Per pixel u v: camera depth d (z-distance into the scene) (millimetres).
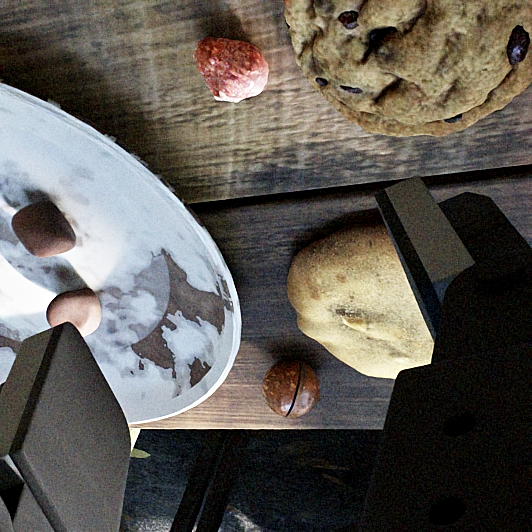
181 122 362
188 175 380
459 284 101
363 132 342
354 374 440
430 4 285
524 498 61
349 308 389
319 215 376
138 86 355
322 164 357
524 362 75
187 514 2010
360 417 462
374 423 462
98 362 479
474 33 286
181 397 459
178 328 440
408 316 382
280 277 407
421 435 72
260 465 2215
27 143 386
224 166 372
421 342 391
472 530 61
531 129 322
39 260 437
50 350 135
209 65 319
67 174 392
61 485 119
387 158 347
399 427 74
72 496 121
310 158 357
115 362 474
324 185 364
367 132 341
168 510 2495
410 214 125
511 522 60
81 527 120
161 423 515
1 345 492
